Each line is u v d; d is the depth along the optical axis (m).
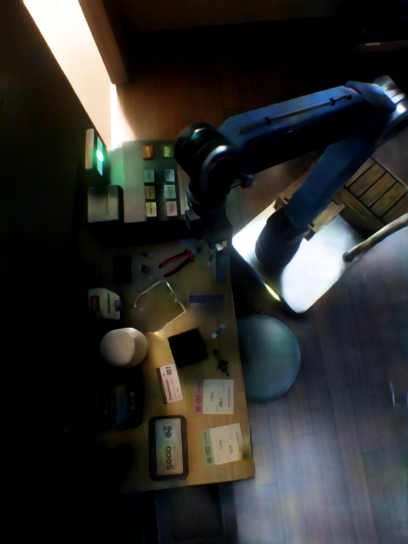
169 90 2.118
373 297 1.722
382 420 1.552
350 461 1.503
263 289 1.740
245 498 1.465
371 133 0.642
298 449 1.521
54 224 0.874
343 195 1.426
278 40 2.238
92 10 1.637
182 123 2.042
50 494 0.695
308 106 0.492
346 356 1.639
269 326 1.163
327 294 1.729
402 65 2.171
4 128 0.681
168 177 0.911
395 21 1.985
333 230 1.541
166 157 0.930
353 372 1.617
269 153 0.481
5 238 0.649
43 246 0.802
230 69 2.165
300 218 1.030
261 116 0.464
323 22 2.255
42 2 2.375
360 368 1.622
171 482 0.812
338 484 1.477
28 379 0.672
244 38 2.245
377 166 1.426
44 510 0.665
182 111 2.068
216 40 2.241
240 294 1.733
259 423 1.555
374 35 2.076
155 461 0.823
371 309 1.704
